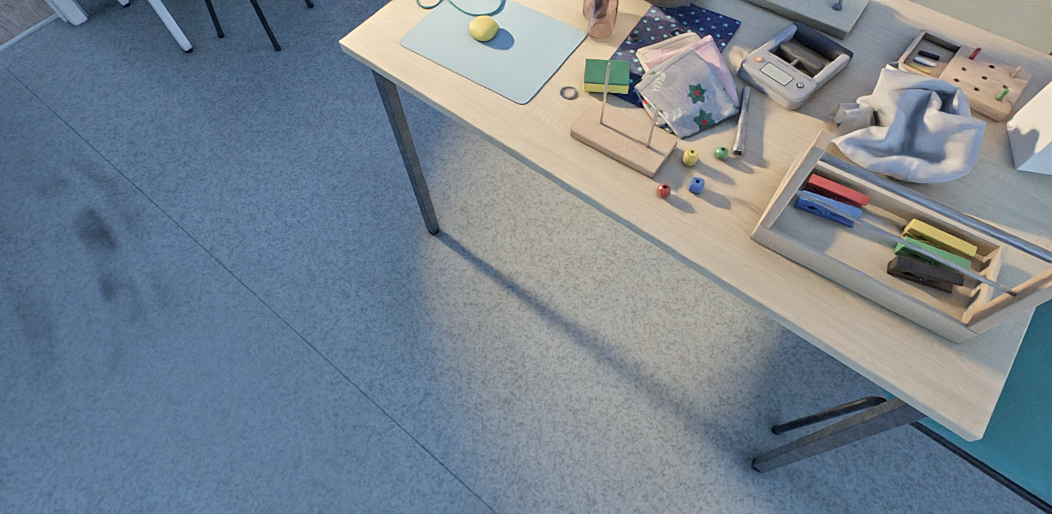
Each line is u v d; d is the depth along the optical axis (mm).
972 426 697
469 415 1457
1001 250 766
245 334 1591
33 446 1464
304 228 1754
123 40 2211
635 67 1007
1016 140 886
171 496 1391
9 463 1446
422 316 1595
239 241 1741
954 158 819
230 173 1871
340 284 1655
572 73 1013
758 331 1534
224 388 1518
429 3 1121
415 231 1732
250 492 1388
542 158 924
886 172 851
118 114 2021
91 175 1891
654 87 951
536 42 1052
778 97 952
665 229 850
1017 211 840
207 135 1955
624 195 882
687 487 1353
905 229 813
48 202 1844
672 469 1374
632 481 1365
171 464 1428
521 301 1605
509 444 1418
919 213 807
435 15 1100
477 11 1101
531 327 1566
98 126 1996
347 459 1416
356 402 1485
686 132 928
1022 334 750
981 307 708
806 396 1445
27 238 1779
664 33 1046
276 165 1879
